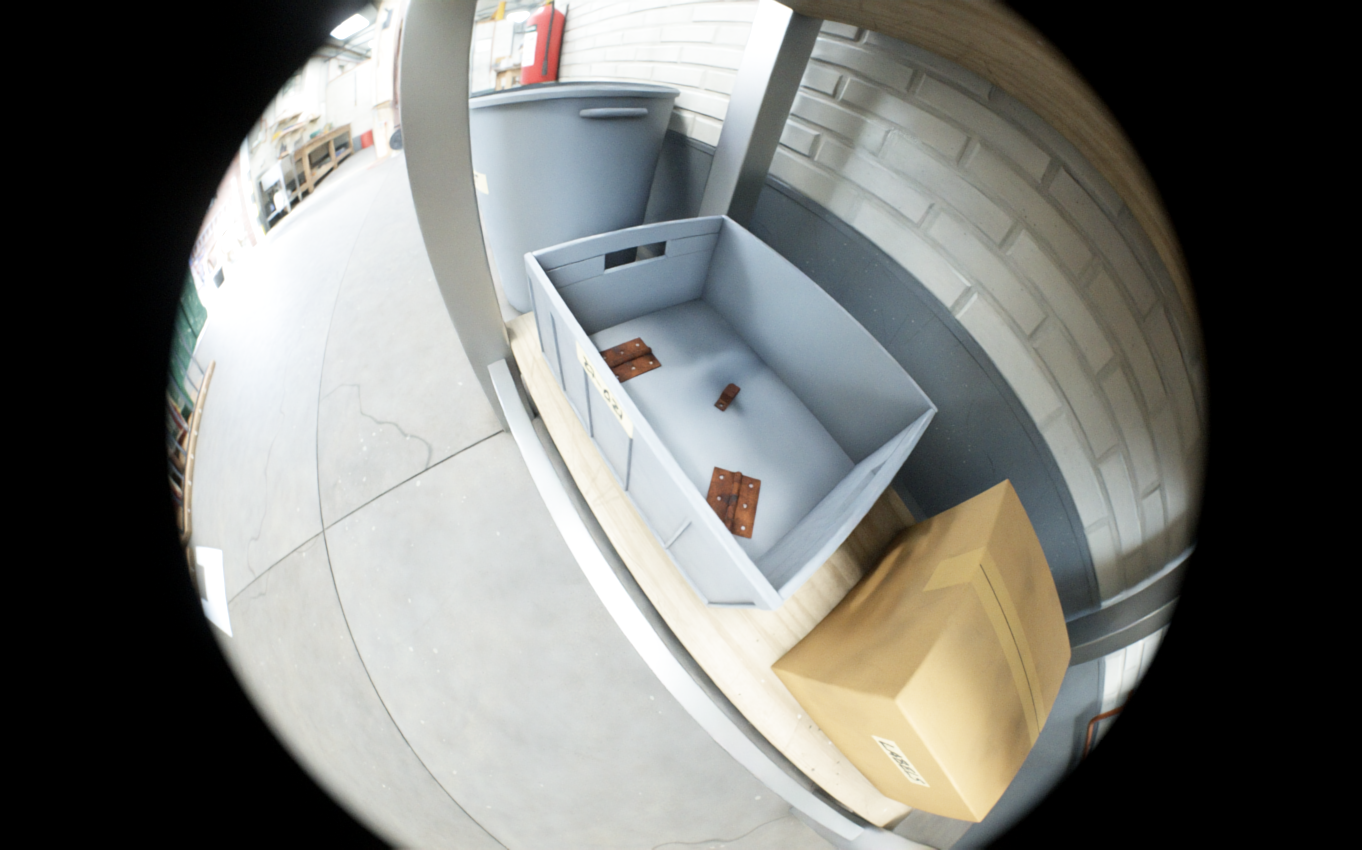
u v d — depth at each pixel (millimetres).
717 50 365
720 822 255
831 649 243
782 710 259
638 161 499
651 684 417
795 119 379
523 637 414
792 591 182
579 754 316
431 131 148
